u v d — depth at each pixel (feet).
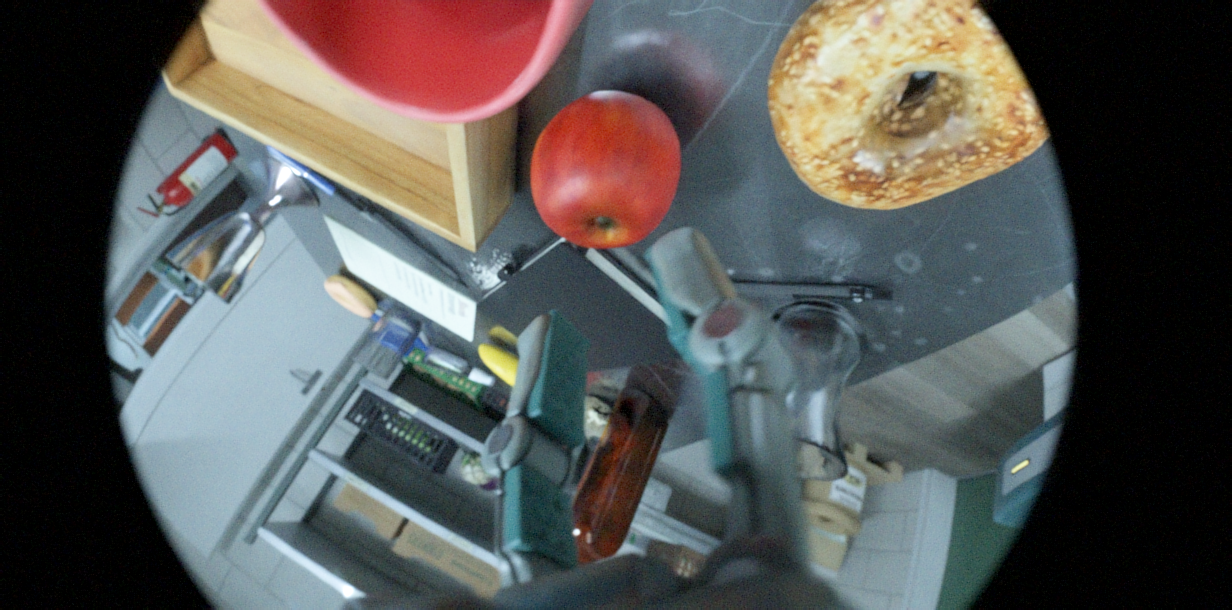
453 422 7.796
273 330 7.379
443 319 1.942
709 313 0.232
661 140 0.536
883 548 6.876
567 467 0.291
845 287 0.719
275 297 7.678
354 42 0.378
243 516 6.400
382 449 7.365
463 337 2.067
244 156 1.471
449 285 1.578
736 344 0.205
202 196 9.266
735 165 0.638
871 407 6.116
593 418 1.859
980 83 0.324
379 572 6.333
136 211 4.765
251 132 0.879
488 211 0.826
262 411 6.702
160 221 5.223
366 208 1.297
